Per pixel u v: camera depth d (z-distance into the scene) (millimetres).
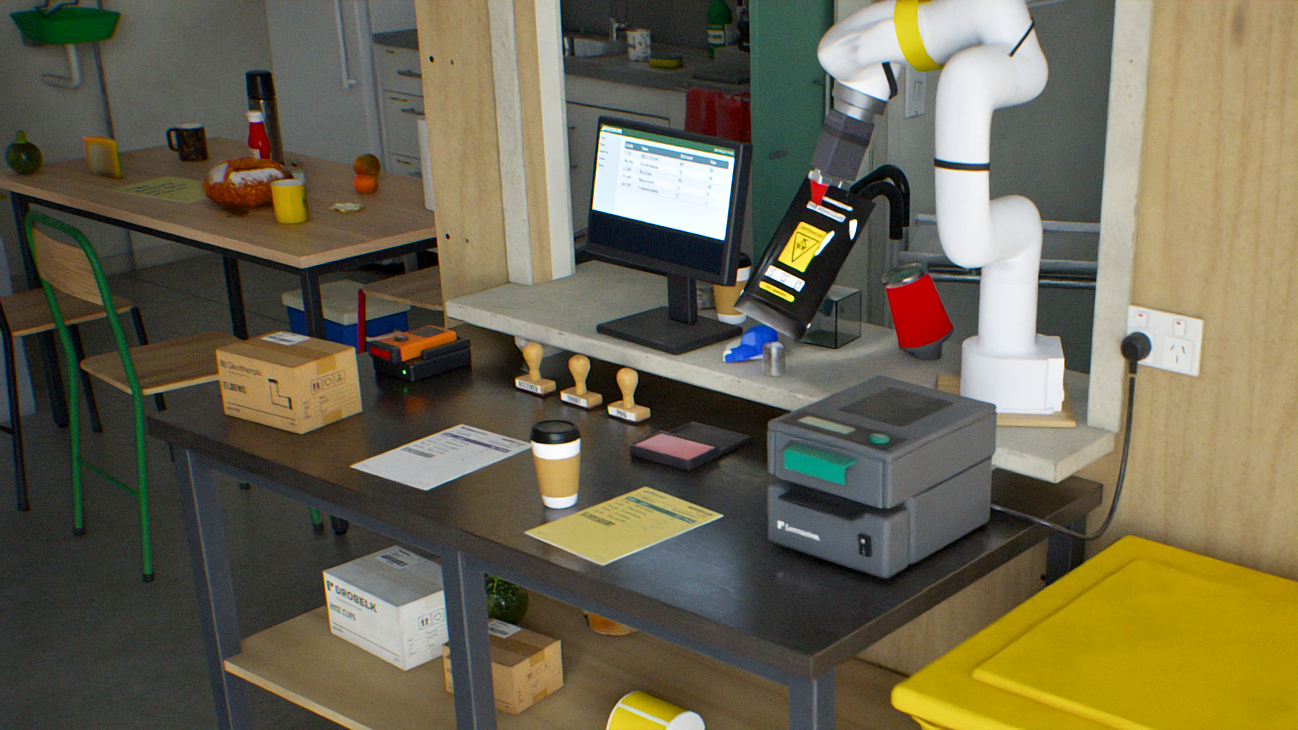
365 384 2707
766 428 2571
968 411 2164
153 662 3801
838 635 1959
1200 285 2221
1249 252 2167
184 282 6547
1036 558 2519
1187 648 1987
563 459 2236
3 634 3903
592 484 2353
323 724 3575
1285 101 2075
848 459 2053
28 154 4760
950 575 2117
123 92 6470
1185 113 2155
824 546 2123
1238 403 2245
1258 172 2125
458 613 2306
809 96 3854
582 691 2654
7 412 5139
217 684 2743
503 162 2880
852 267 4028
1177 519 2357
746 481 2377
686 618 2008
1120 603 2092
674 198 2601
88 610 4023
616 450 2473
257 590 4142
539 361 2676
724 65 5724
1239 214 2158
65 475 4770
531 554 2140
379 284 4926
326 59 6472
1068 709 1868
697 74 5583
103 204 4506
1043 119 4478
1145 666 1944
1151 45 2150
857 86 2386
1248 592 2129
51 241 3979
